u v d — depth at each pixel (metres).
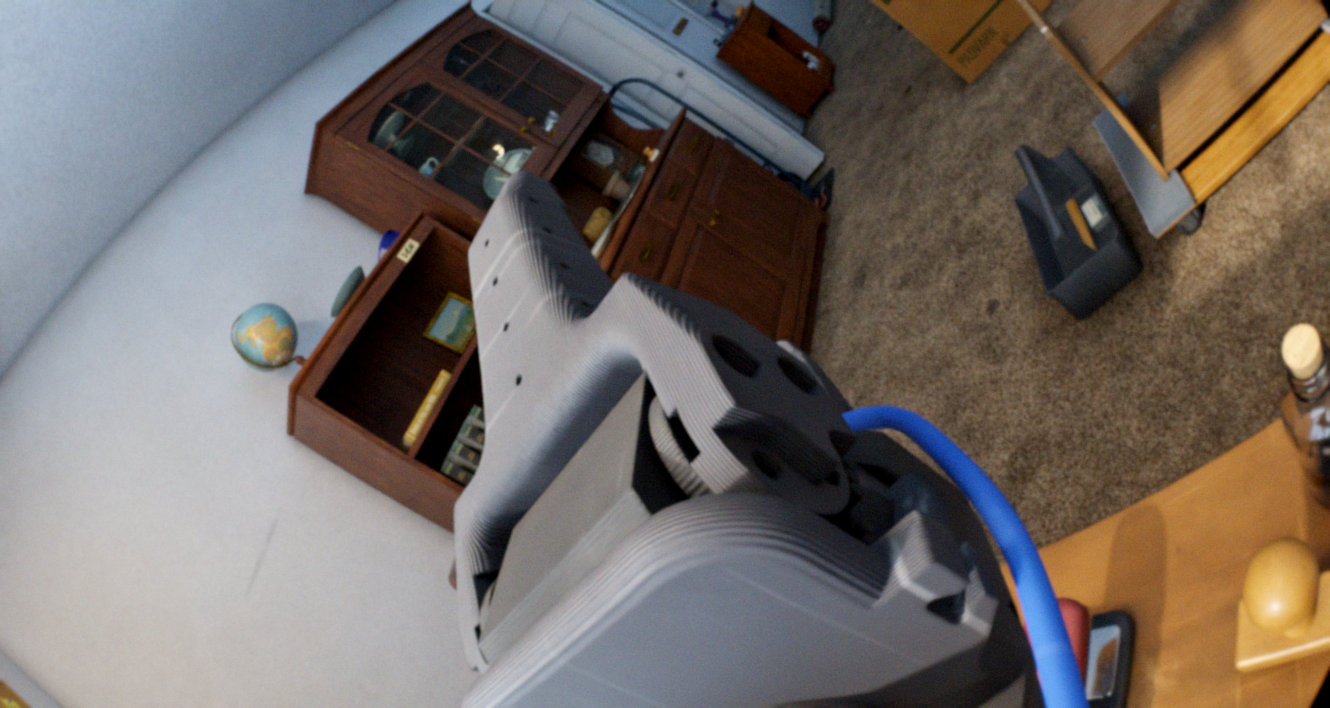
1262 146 0.867
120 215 1.769
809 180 3.654
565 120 2.644
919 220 2.250
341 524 1.812
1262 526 0.180
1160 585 0.221
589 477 0.066
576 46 3.423
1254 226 0.852
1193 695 0.172
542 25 3.374
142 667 1.281
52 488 1.348
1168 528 0.233
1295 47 0.665
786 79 4.170
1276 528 0.172
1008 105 1.985
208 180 2.099
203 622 1.450
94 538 1.369
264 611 1.564
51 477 1.360
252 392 1.856
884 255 2.367
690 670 0.051
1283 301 0.741
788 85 4.197
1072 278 1.199
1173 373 0.956
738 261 2.536
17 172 1.117
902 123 2.808
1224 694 0.157
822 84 4.115
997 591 0.059
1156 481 0.896
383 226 2.322
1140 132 1.071
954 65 2.293
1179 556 0.219
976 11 2.098
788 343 0.141
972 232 1.884
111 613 1.301
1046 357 1.341
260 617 1.549
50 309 1.546
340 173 2.186
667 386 0.059
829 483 0.060
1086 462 1.082
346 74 2.681
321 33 2.539
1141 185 1.061
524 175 0.116
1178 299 1.008
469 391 2.220
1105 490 1.005
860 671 0.051
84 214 1.543
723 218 2.626
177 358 1.764
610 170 2.903
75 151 1.348
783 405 0.059
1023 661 0.052
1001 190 1.827
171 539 1.510
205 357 1.819
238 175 2.177
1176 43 1.221
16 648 1.058
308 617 1.623
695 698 0.053
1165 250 1.094
